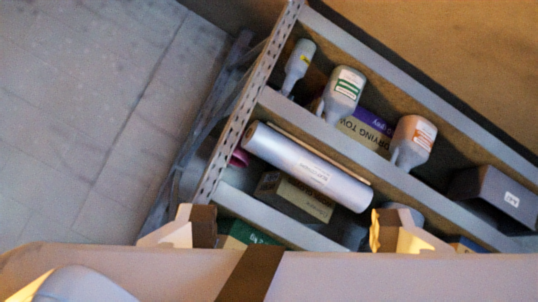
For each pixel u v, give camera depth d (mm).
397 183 2519
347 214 3236
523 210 2911
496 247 2700
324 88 2844
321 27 2483
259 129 2397
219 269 194
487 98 2686
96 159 2731
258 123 2412
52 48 2722
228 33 3108
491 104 2716
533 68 2356
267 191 2722
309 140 2435
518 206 2903
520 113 2681
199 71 3011
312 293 184
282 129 2444
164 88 2920
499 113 2754
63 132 2687
